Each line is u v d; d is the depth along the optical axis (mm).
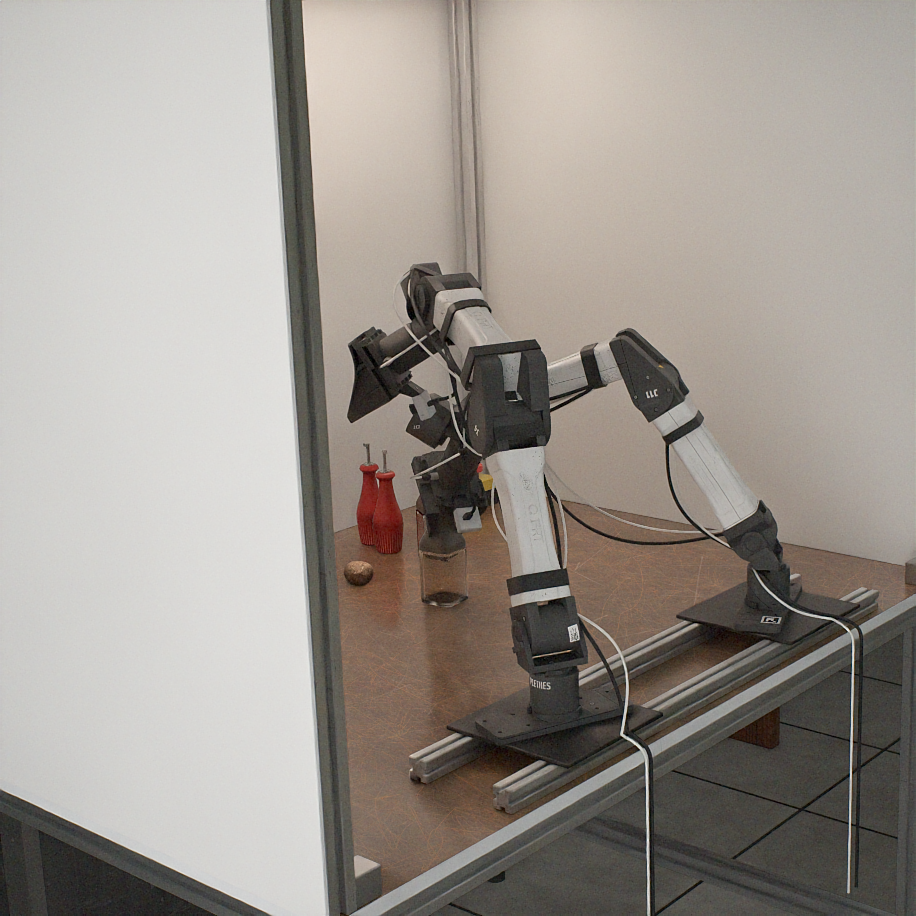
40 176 1781
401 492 3222
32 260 1824
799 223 2778
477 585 2773
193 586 1755
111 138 1687
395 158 3085
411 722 2234
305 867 1729
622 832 3267
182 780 1844
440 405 2525
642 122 2943
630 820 3796
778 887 3038
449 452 2542
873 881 3486
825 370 2804
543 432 2135
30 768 2056
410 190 3126
